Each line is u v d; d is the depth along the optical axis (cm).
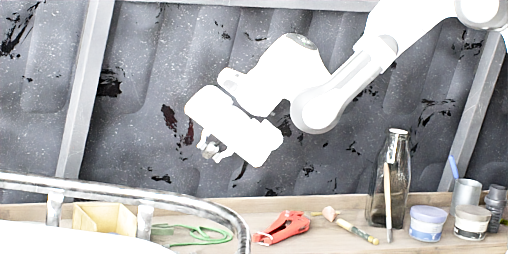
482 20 268.9
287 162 329.9
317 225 320.7
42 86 290.0
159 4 292.8
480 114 342.2
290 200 327.4
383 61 275.3
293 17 309.7
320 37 316.2
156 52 298.7
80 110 290.7
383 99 333.5
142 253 202.2
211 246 296.6
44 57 286.9
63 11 283.6
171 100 306.6
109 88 297.5
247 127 288.6
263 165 327.1
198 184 321.3
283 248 301.7
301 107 276.3
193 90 307.4
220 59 306.5
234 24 303.6
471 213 324.2
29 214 296.4
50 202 219.5
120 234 292.0
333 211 324.9
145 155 310.7
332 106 276.5
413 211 319.7
